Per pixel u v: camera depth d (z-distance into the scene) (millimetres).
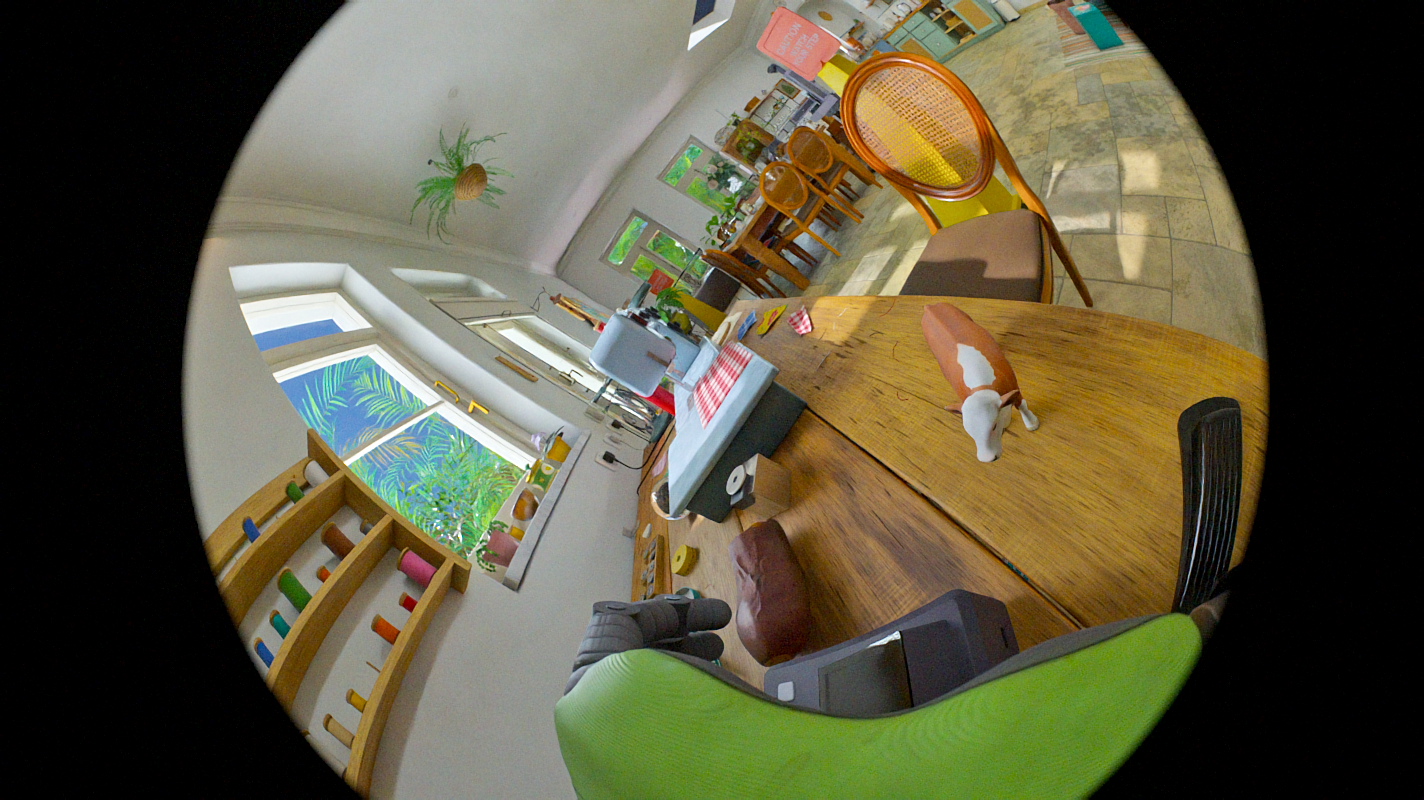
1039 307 179
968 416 135
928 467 223
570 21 1353
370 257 1020
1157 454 65
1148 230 346
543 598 488
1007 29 1193
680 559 472
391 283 1024
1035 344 174
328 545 196
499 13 770
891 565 204
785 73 2358
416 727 122
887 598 190
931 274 765
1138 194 358
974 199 867
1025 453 154
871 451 289
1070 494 113
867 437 303
